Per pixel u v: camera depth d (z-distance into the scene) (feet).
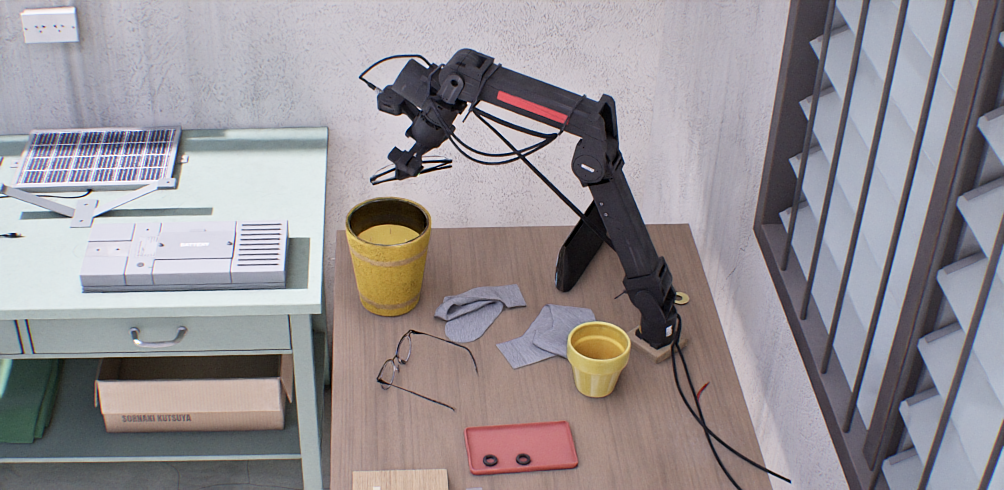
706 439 7.278
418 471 6.926
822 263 7.254
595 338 7.573
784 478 7.031
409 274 7.799
